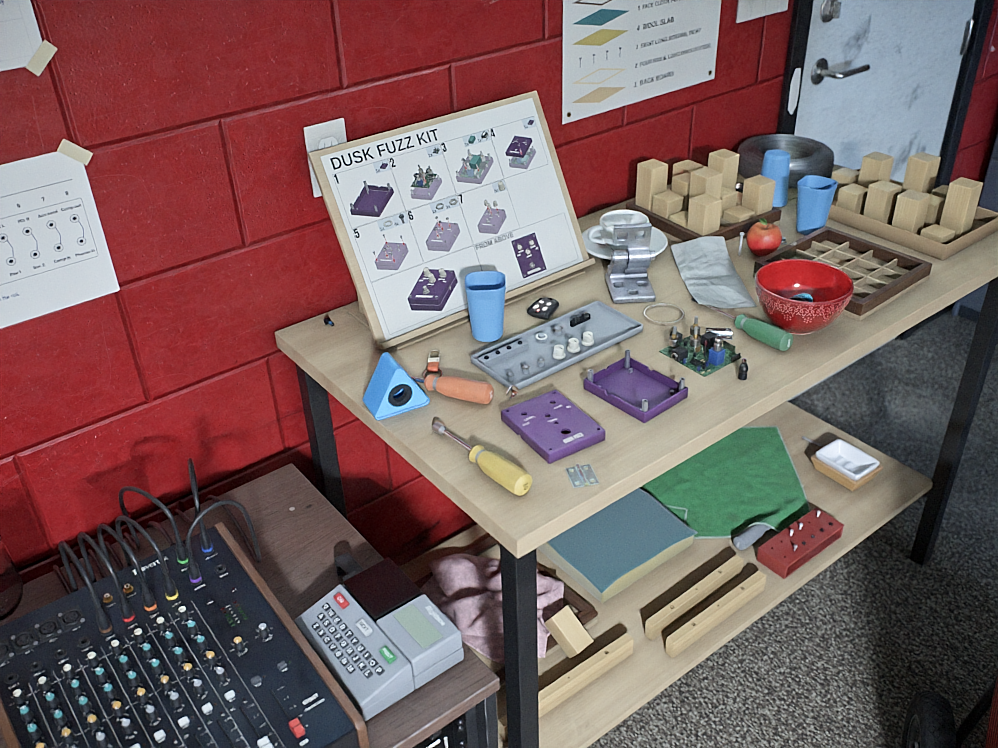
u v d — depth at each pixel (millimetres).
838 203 1841
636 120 1887
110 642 1142
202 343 1491
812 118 2258
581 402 1360
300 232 1516
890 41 2324
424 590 1869
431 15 1496
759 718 1905
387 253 1497
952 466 2070
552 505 1178
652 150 1954
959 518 2371
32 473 1407
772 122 2167
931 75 2512
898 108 2480
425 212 1534
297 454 1709
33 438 1384
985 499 2427
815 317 1435
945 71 2548
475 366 1449
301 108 1426
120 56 1235
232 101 1354
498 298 1454
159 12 1242
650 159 1962
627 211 1766
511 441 1289
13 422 1355
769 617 2123
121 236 1338
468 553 1955
